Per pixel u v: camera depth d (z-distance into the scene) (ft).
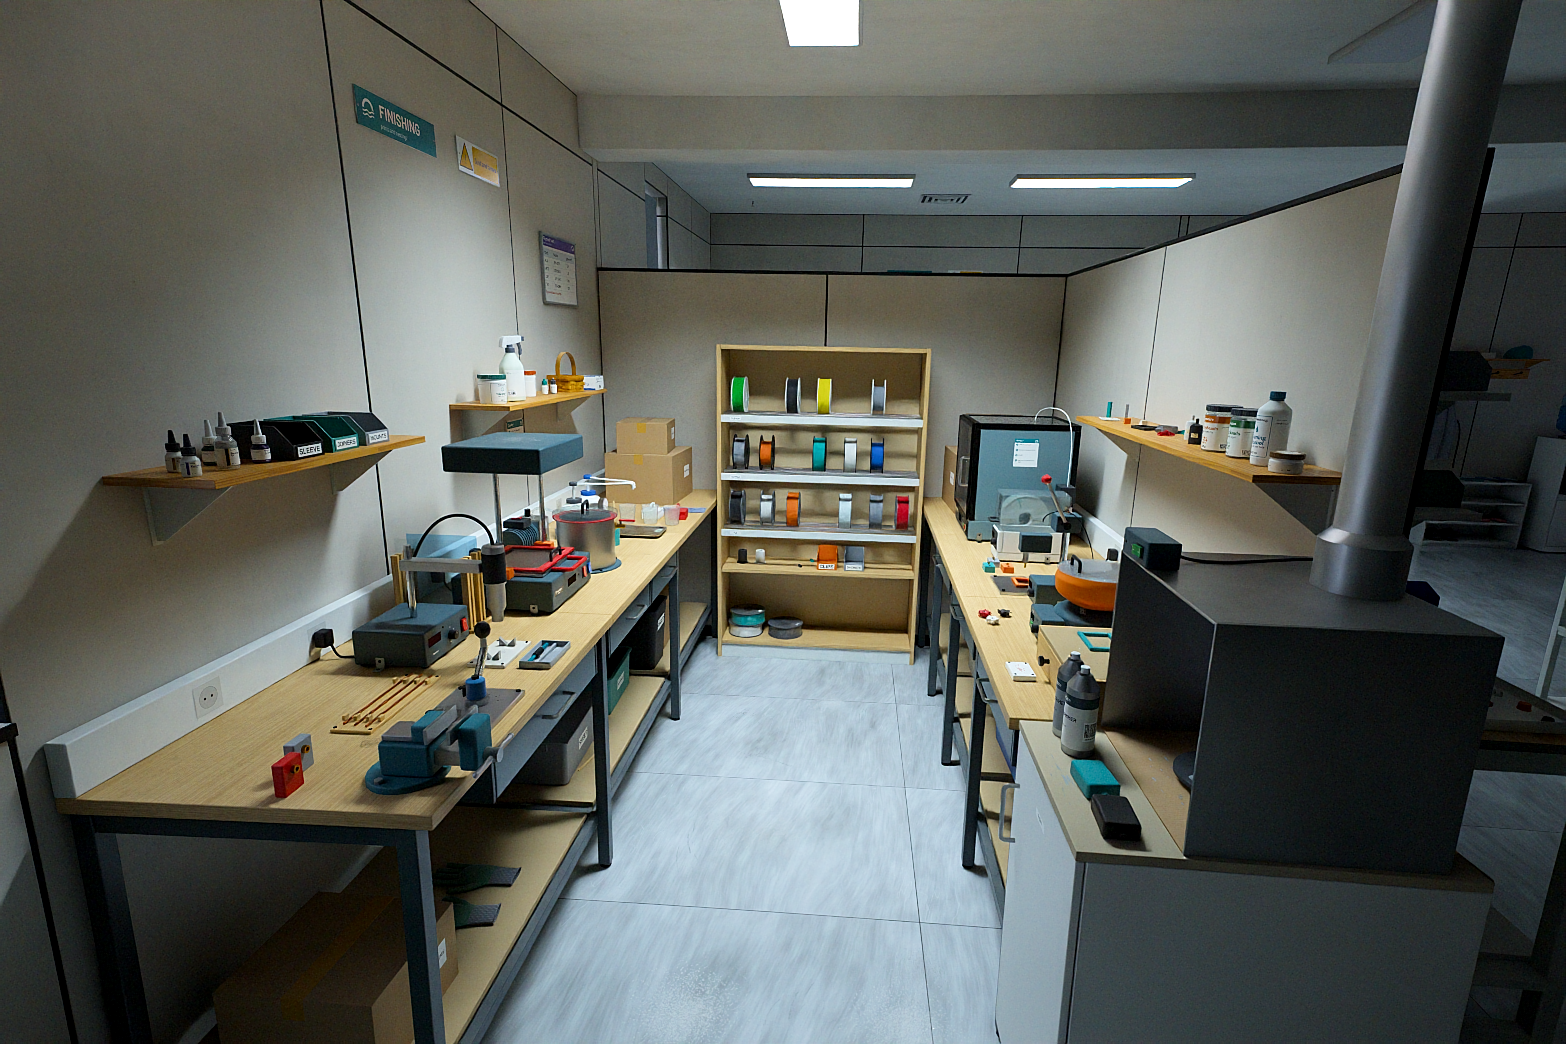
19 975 4.695
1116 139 12.423
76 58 4.822
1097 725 5.916
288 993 5.371
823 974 7.324
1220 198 20.741
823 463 13.760
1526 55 10.749
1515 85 11.913
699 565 15.230
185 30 5.553
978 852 9.105
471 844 7.949
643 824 9.491
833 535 13.842
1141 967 4.583
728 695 12.944
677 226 20.111
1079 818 4.752
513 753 6.002
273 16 6.343
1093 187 19.449
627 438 13.229
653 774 10.571
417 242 8.396
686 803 9.930
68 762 4.747
